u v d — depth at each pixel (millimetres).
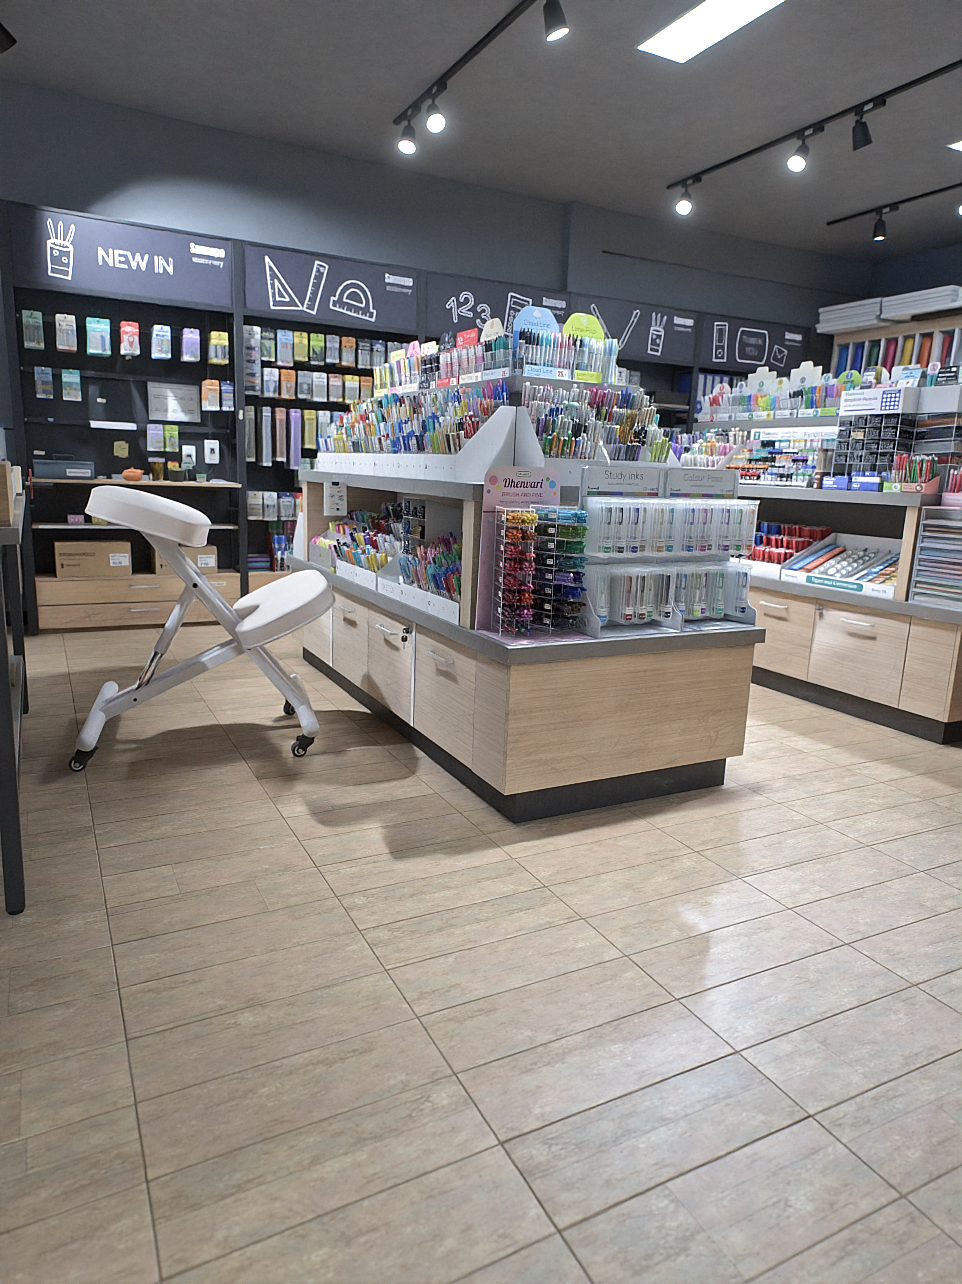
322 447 3862
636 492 2656
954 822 2676
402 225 5701
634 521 2556
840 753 3298
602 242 6332
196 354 4986
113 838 2342
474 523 2522
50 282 4546
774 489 4088
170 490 5242
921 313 6497
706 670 2737
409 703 3074
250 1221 1194
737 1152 1346
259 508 5316
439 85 4302
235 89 4544
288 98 4623
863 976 1830
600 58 4047
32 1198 1223
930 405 3538
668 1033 1616
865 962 1883
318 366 5419
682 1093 1464
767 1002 1725
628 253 6477
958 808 2793
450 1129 1366
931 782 3022
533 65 4137
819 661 3937
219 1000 1664
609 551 2514
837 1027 1658
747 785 2917
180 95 4655
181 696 3733
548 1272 1136
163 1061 1496
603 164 5412
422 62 4150
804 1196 1272
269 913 1983
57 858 2218
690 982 1779
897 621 3570
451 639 2722
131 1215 1200
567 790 2595
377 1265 1137
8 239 4424
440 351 3518
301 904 2030
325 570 3847
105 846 2293
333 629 3838
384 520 3655
